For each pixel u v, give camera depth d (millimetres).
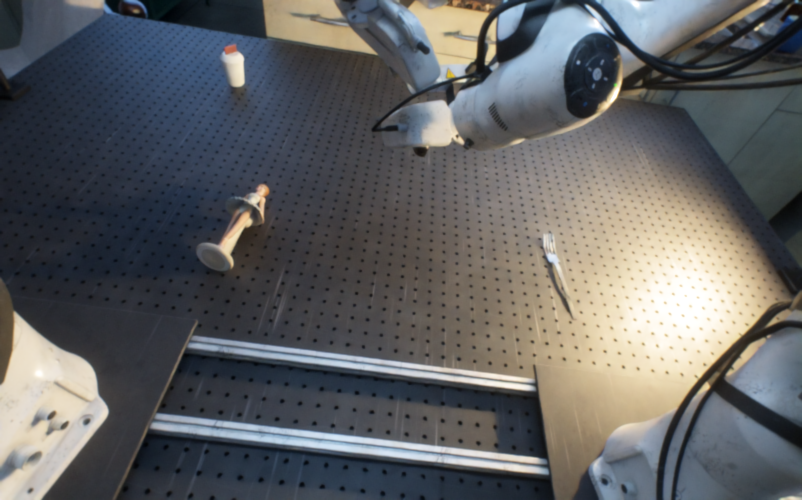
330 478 530
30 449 435
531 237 871
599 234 905
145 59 1130
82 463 483
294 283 717
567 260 845
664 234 934
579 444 573
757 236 974
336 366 608
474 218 886
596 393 627
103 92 1007
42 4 1513
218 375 597
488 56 1396
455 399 620
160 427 524
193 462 522
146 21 1275
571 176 1034
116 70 1077
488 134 483
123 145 891
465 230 858
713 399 425
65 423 474
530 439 595
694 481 441
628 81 466
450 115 558
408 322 696
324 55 1282
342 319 683
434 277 766
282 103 1078
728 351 427
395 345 665
